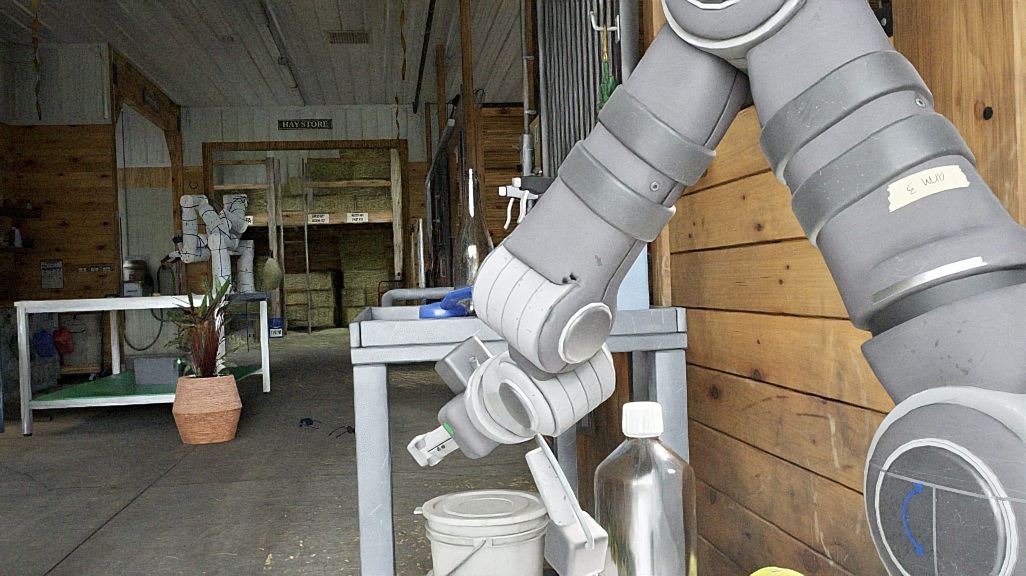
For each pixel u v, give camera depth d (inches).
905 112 10.92
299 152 785.73
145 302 236.26
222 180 776.81
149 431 234.70
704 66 12.77
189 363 216.89
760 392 69.92
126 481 172.45
